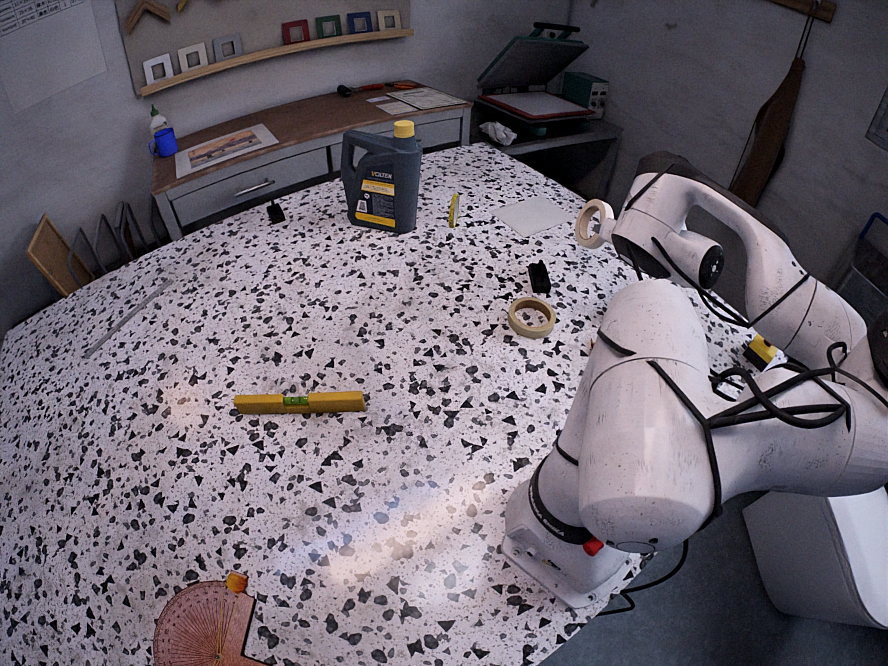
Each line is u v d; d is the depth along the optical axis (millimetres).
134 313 812
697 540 1123
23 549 399
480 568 502
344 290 874
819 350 340
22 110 788
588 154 2359
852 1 658
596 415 281
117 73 972
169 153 1160
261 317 815
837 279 994
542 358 761
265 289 874
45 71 769
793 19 909
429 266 935
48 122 892
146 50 981
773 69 1122
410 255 961
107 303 837
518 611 458
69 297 852
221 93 1300
